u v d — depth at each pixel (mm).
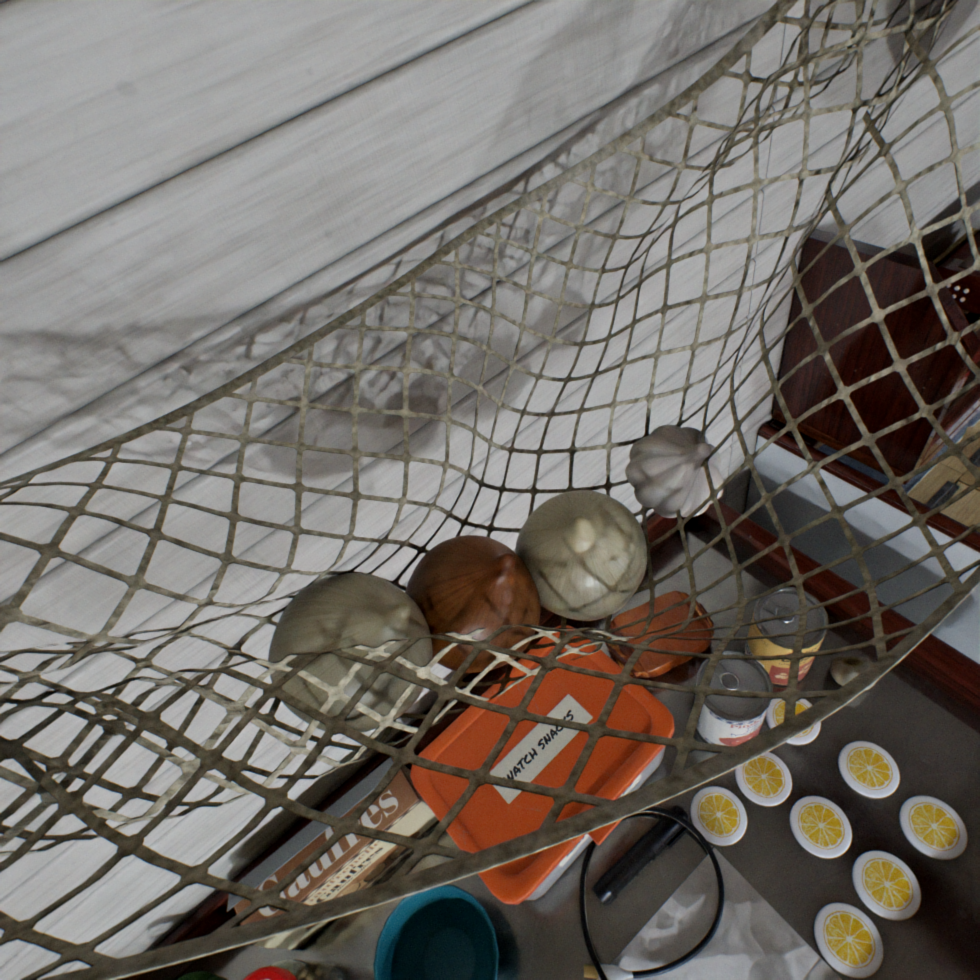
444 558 310
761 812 648
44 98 247
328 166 328
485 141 379
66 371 302
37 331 286
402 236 378
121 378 320
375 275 381
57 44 241
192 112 279
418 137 351
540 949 613
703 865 629
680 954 588
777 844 627
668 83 446
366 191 349
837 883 598
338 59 305
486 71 355
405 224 378
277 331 360
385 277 386
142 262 298
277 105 299
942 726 663
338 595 265
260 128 300
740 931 590
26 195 259
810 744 678
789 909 593
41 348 291
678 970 581
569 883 643
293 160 316
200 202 300
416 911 633
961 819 609
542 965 605
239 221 315
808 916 587
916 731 665
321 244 349
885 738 667
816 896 595
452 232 399
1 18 228
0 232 260
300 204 330
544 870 556
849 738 674
